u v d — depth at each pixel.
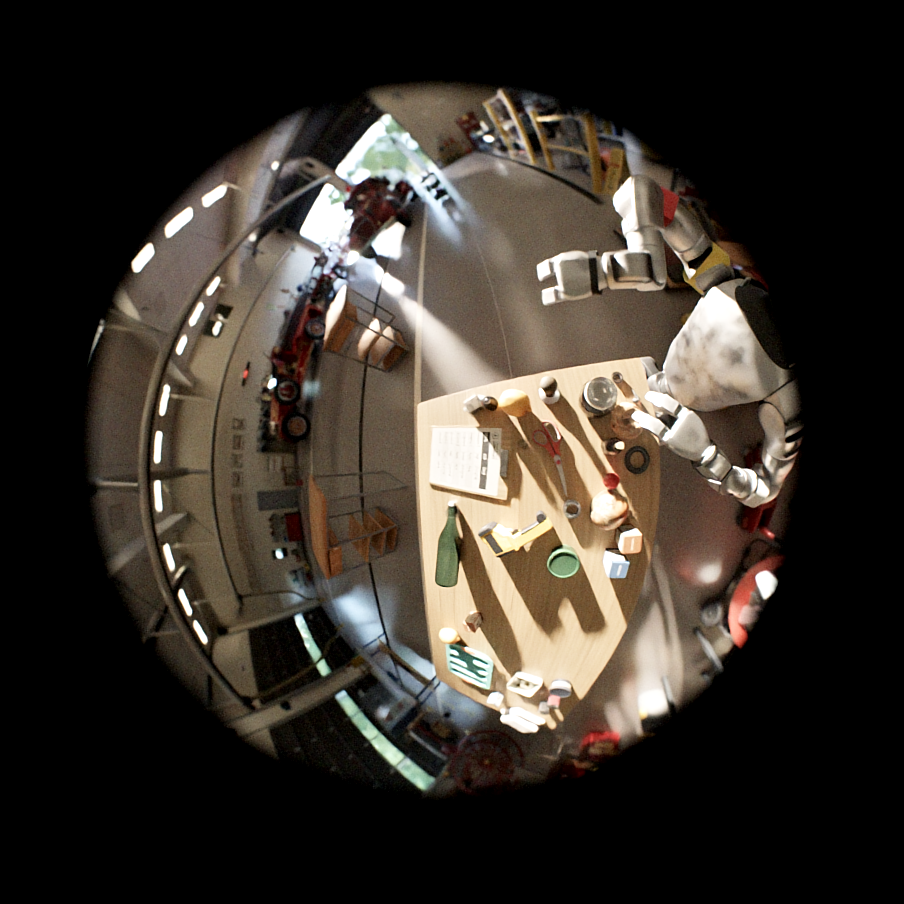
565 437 0.397
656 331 0.594
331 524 3.606
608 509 0.275
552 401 0.410
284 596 4.978
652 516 0.234
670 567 0.444
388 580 2.156
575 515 0.351
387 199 2.007
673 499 0.542
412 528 1.880
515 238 1.228
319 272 5.555
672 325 0.494
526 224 1.117
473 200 1.618
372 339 1.844
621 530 0.259
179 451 2.472
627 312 0.716
